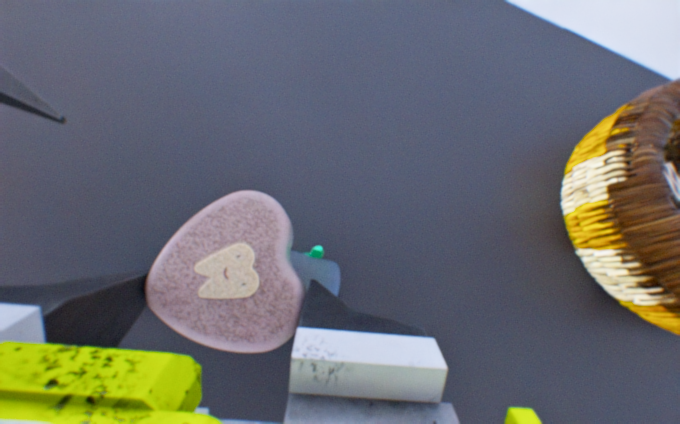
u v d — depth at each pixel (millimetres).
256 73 282
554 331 249
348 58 298
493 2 342
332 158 267
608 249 226
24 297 87
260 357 219
